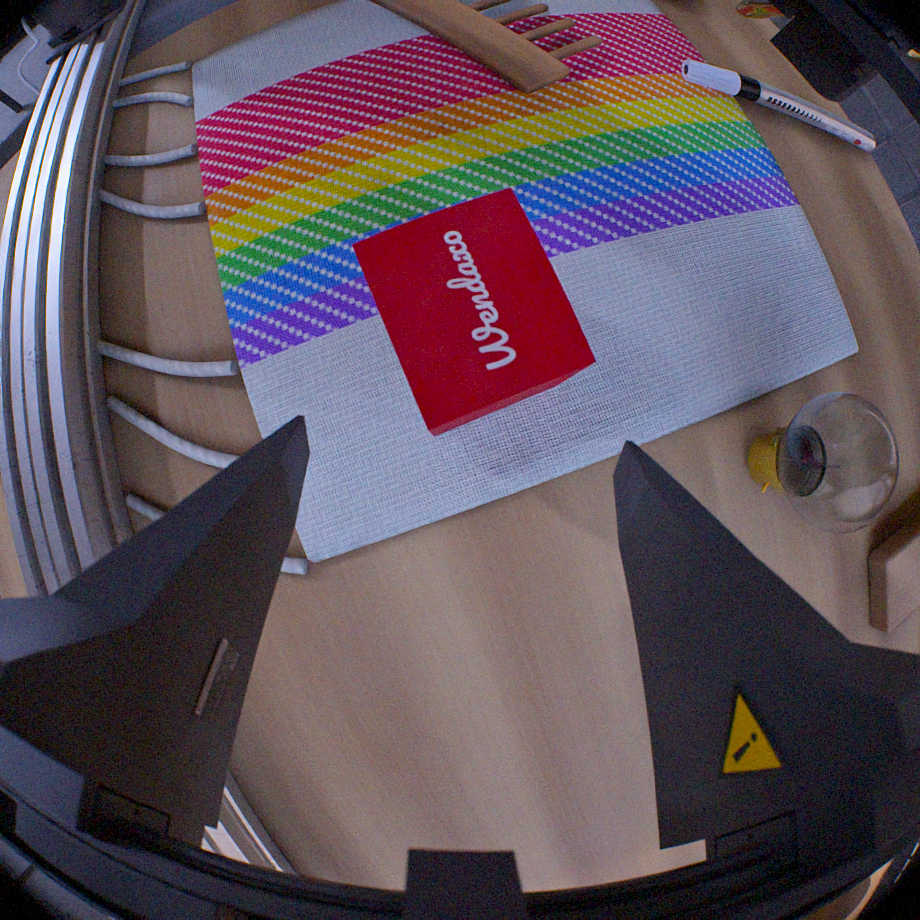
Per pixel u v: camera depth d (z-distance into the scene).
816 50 0.066
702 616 0.064
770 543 0.171
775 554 0.171
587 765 0.172
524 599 0.171
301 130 0.166
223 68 0.166
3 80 0.902
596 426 0.168
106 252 0.170
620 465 0.098
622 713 0.172
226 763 0.067
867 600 0.171
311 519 0.169
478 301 0.116
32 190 0.139
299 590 0.172
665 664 0.073
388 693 0.172
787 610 0.054
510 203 0.116
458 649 0.172
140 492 0.172
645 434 0.168
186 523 0.062
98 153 0.159
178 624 0.054
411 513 0.168
